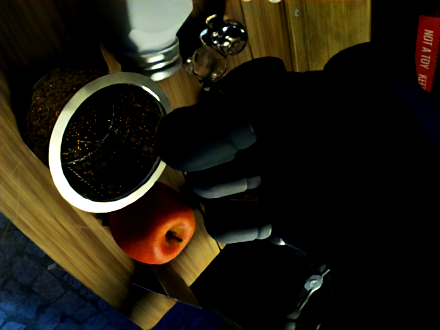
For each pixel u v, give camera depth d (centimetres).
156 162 20.8
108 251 28.0
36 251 109.2
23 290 109.4
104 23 19.3
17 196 20.2
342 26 34.0
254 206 10.3
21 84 18.1
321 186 8.7
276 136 6.1
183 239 26.2
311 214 9.8
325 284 29.0
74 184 19.3
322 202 9.1
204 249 39.2
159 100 19.0
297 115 5.3
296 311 27.6
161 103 19.2
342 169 7.4
